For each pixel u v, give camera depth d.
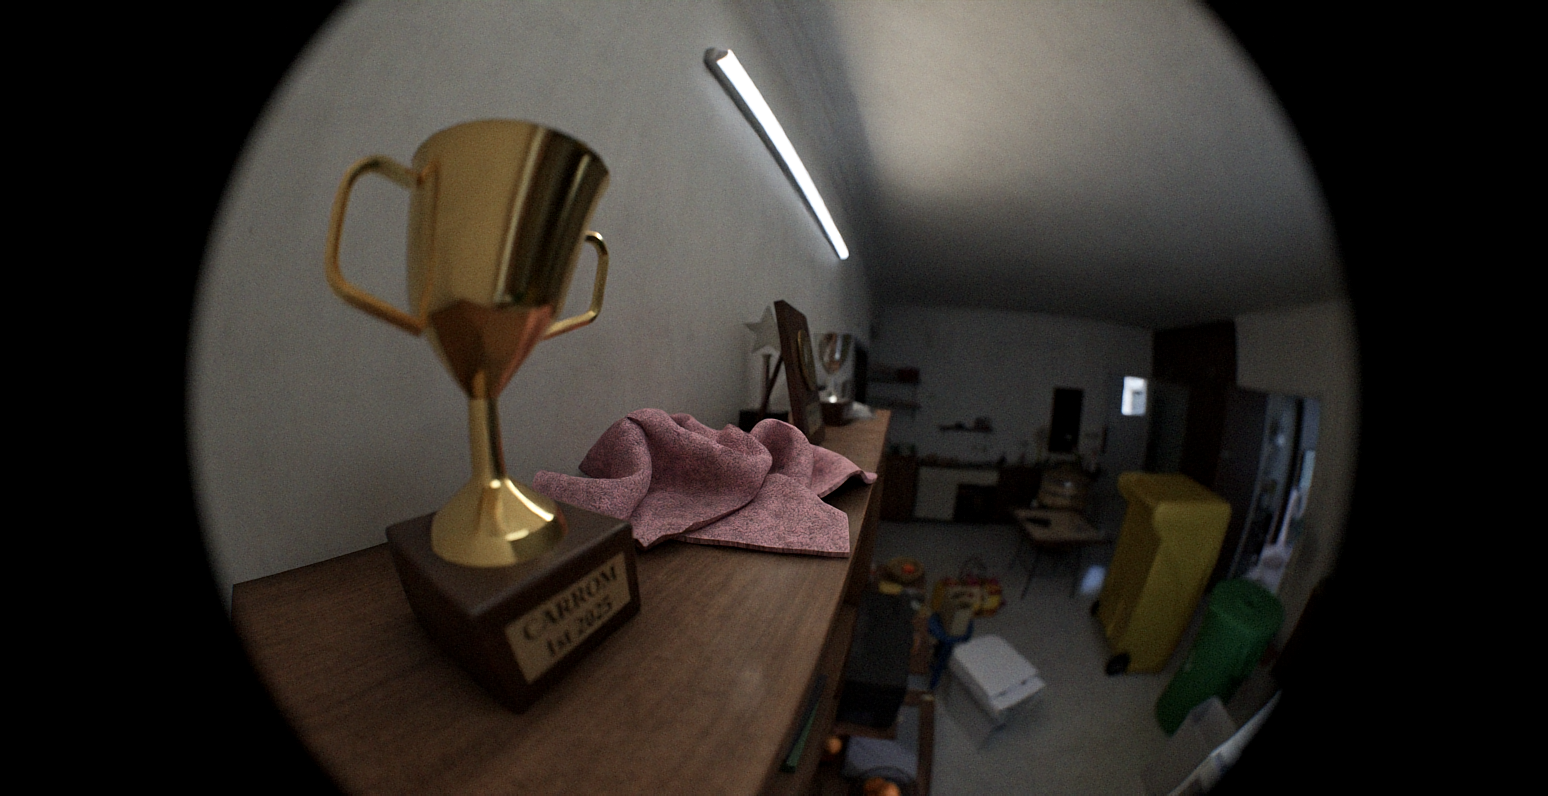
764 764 0.065
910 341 4.564
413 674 0.055
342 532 0.093
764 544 0.201
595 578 0.109
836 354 0.700
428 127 0.113
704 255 0.481
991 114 0.804
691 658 0.111
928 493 4.233
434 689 0.055
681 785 0.055
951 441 4.466
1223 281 1.075
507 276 0.082
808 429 0.450
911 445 4.650
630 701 0.084
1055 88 0.564
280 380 0.057
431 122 0.113
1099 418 3.696
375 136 0.078
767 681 0.101
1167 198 0.762
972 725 1.176
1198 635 0.664
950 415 4.452
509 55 0.141
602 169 0.102
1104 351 3.610
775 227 0.736
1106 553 2.770
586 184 0.096
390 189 0.106
